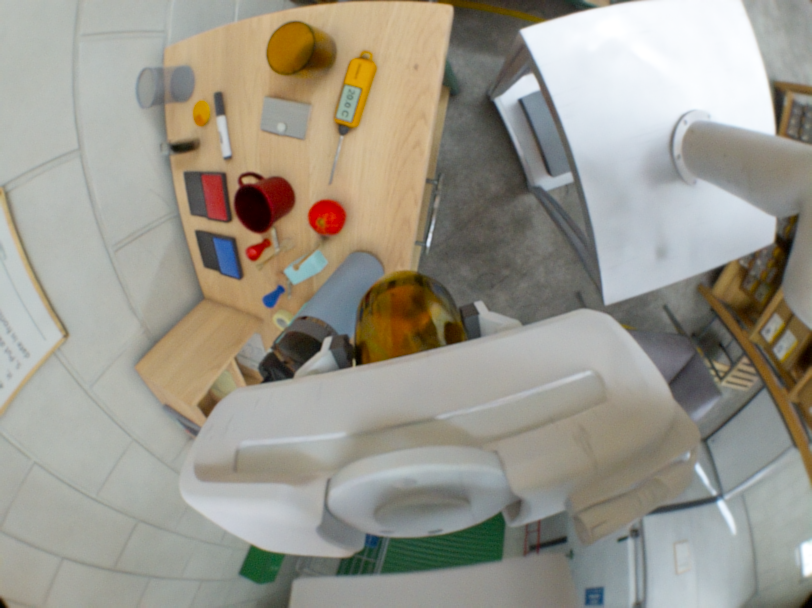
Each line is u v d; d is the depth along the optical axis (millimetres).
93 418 357
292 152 416
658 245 348
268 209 483
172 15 275
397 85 327
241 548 1052
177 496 630
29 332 203
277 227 511
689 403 862
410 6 252
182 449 682
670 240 335
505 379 95
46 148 172
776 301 547
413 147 376
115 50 209
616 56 219
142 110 348
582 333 103
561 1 629
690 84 192
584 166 324
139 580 340
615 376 79
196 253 613
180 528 615
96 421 365
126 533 371
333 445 90
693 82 187
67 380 296
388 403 100
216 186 468
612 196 334
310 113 371
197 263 634
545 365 95
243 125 398
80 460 295
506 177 1169
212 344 589
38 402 213
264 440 94
